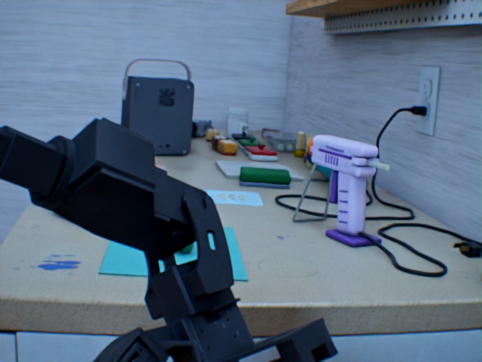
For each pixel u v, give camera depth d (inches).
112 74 77.29
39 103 76.45
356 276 26.24
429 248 31.19
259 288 24.10
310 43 70.32
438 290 24.97
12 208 78.37
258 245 29.84
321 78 65.71
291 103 78.07
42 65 75.62
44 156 13.80
